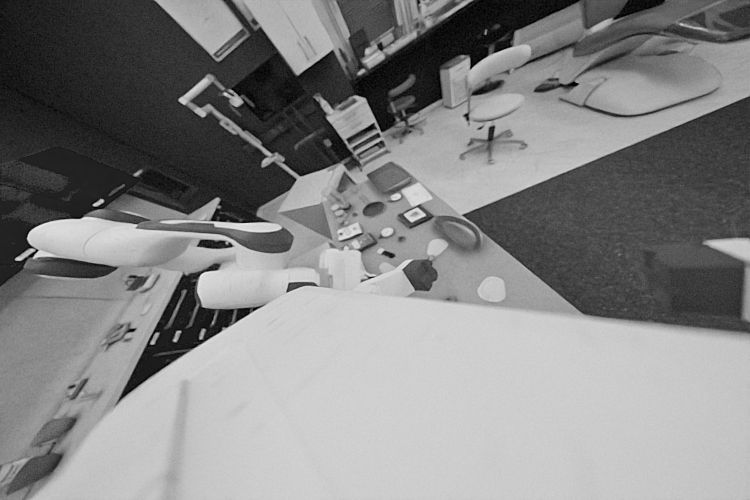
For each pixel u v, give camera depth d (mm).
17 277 1040
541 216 1243
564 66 1710
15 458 781
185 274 1315
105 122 1867
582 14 1465
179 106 1903
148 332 990
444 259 511
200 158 2386
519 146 1670
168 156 2273
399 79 2342
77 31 1395
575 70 1625
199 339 1153
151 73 1665
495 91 2353
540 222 1224
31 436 829
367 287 82
